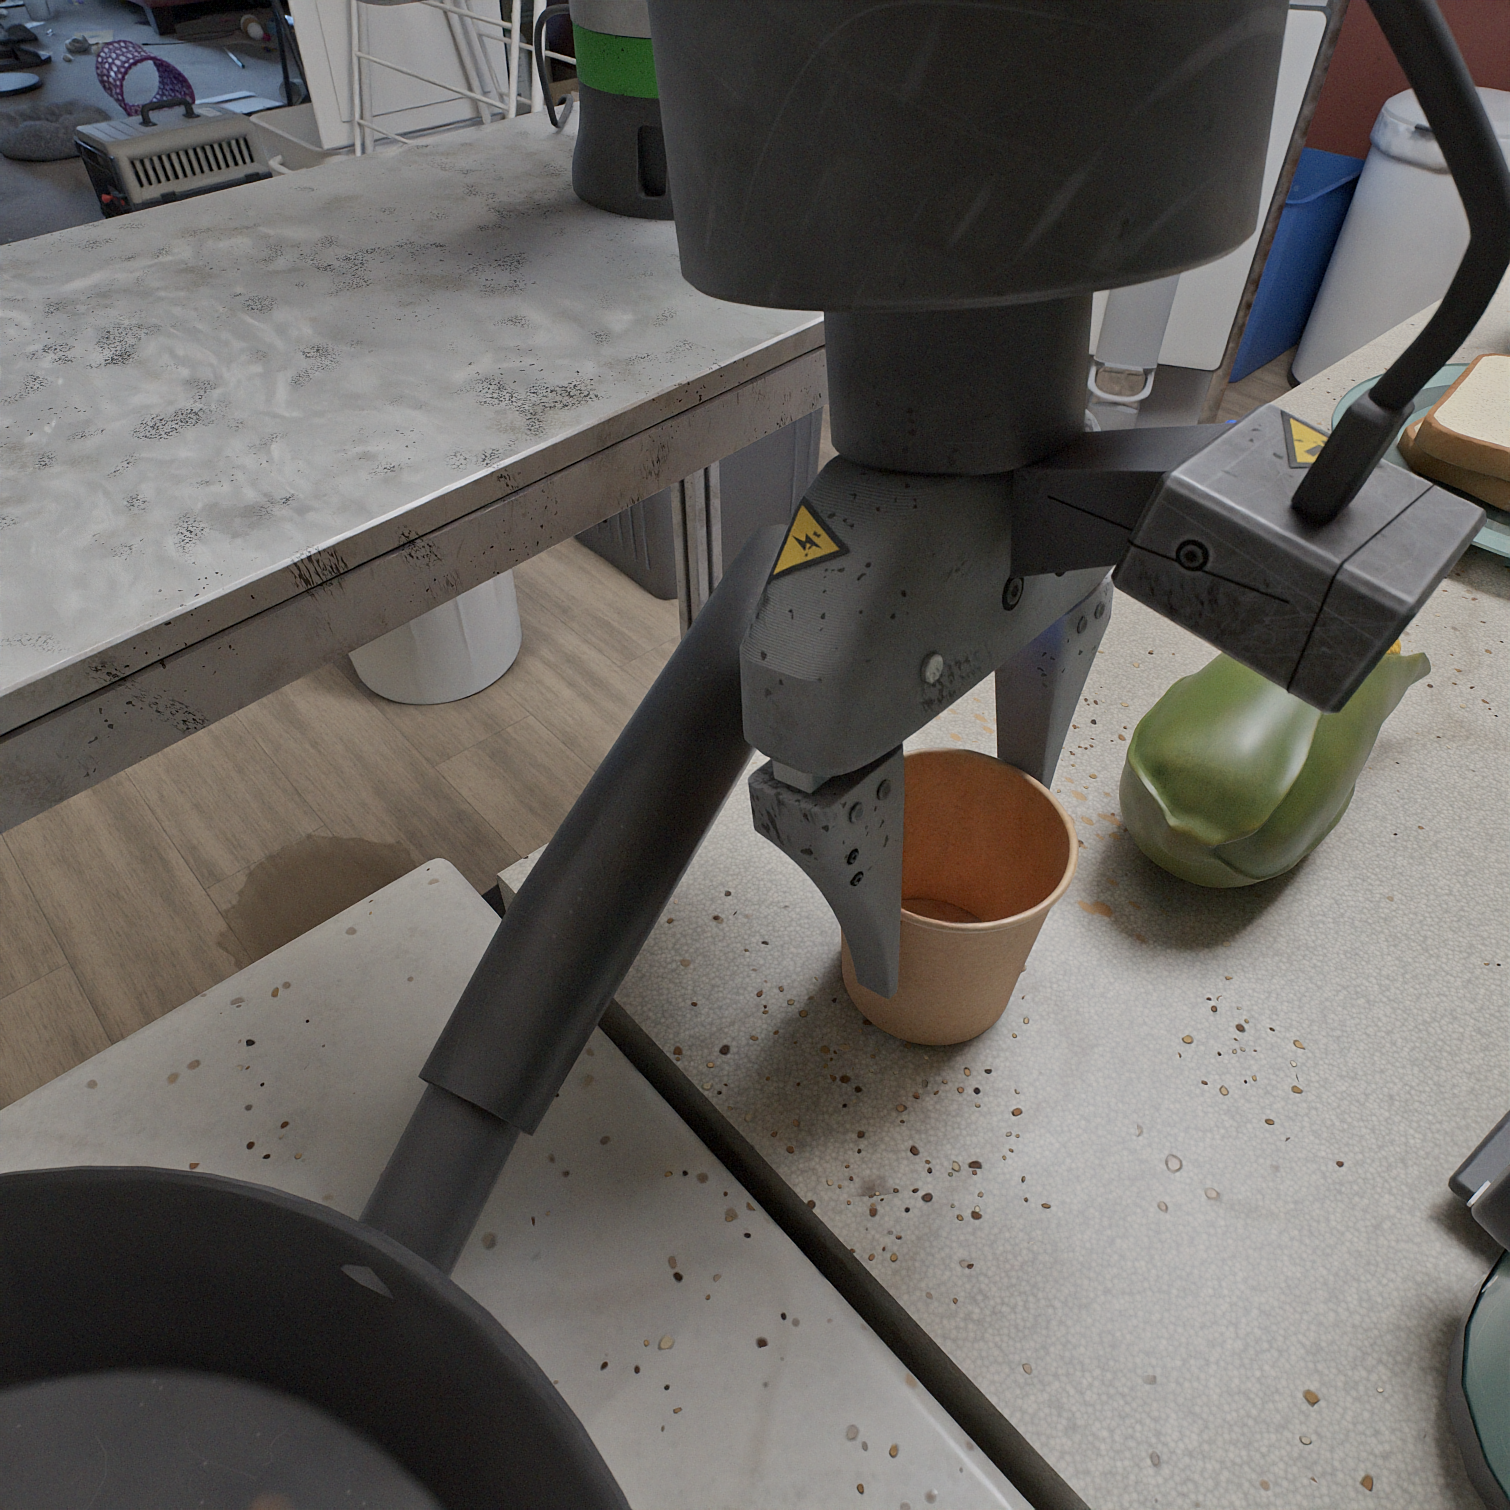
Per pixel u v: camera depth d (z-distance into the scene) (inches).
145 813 62.74
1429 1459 8.89
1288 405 22.22
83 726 15.08
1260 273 77.95
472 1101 8.08
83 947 55.99
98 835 61.53
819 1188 10.52
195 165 125.04
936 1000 10.89
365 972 12.32
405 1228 7.87
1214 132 5.89
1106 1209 10.37
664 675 10.16
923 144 5.63
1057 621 10.13
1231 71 5.78
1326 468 6.26
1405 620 6.07
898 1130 10.95
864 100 5.60
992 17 5.28
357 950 12.54
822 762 7.74
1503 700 15.65
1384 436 6.00
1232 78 5.81
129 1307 8.48
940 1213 10.35
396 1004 12.01
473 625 66.04
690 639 10.38
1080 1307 9.74
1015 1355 9.46
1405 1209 10.37
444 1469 7.94
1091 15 5.30
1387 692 13.04
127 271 24.29
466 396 19.89
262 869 59.72
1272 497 6.57
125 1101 11.18
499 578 66.32
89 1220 8.19
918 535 7.44
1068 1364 9.41
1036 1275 9.94
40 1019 52.93
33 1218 8.15
